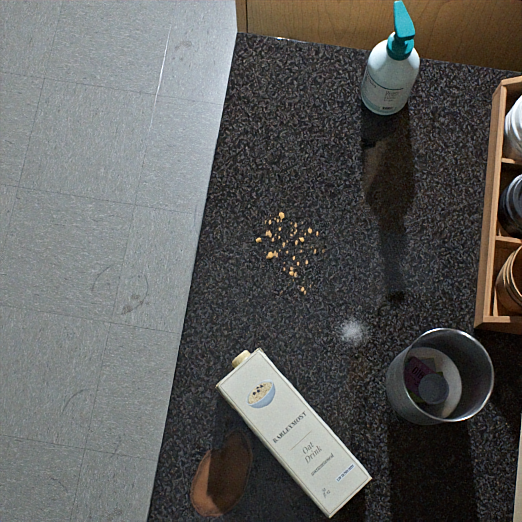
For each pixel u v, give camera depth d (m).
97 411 1.912
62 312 1.967
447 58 1.411
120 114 2.088
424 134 1.099
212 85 2.106
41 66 2.120
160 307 1.969
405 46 0.971
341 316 1.041
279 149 1.095
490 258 1.012
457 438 1.005
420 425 1.009
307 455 0.931
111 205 2.030
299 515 0.984
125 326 1.959
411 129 1.101
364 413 1.013
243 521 0.983
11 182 2.045
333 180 1.084
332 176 1.086
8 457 1.888
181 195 2.036
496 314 1.034
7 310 1.969
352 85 1.116
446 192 1.080
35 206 2.030
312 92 1.114
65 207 2.030
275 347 1.032
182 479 0.995
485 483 0.992
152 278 1.986
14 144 2.069
